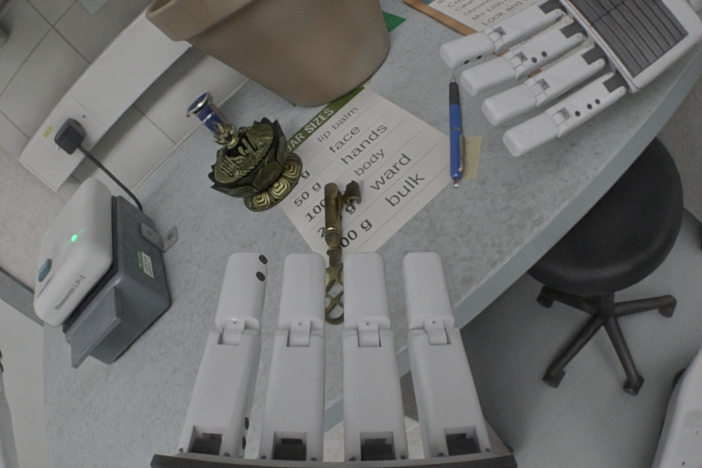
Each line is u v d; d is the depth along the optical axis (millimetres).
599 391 962
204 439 102
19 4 413
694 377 548
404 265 159
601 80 214
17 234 626
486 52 235
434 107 419
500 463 79
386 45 493
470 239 325
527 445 994
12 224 612
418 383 121
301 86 476
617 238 554
